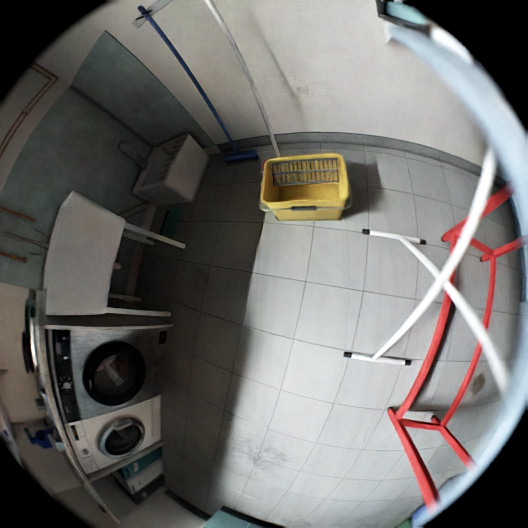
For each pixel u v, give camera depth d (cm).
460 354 47.8
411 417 51.8
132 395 80.5
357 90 53.1
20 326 45.1
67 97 38.3
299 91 65.9
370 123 70.7
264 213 106.9
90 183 87.4
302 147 105.9
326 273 87.6
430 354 48.8
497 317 37.2
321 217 88.3
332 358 78.3
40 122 30.6
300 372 82.6
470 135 32.0
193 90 71.3
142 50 34.8
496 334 35.3
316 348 82.4
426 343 59.8
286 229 99.8
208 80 64.3
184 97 76.5
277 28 30.0
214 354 102.4
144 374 91.3
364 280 79.7
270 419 81.9
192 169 122.9
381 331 71.6
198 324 110.5
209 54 46.4
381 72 36.3
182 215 134.6
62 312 48.5
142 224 141.3
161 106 81.6
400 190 77.2
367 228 82.8
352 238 85.2
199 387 102.1
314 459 65.6
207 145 125.5
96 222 61.6
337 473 56.7
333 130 87.5
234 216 114.7
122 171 109.4
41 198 54.8
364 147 89.0
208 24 27.7
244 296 102.0
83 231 56.0
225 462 83.2
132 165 116.1
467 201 55.7
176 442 100.6
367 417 63.0
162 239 104.7
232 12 21.8
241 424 86.9
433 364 55.0
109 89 54.6
